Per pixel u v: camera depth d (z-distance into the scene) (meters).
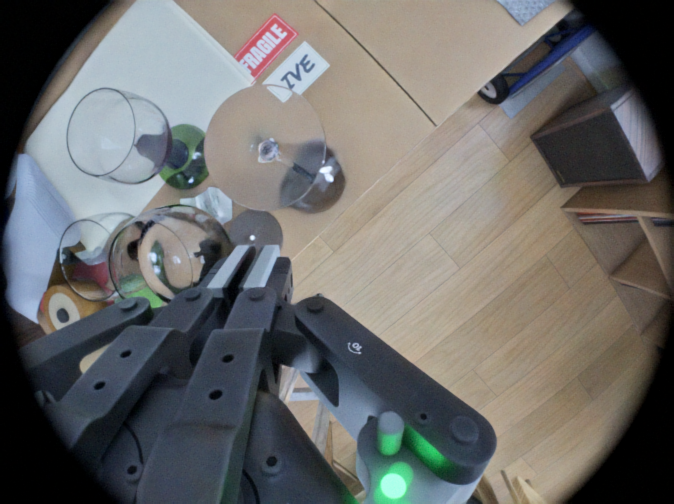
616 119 0.649
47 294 0.408
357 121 0.393
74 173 0.417
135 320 0.079
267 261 0.112
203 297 0.088
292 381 0.625
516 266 1.133
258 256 0.116
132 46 0.389
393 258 1.160
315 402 1.276
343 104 0.391
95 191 0.424
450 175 1.099
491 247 1.129
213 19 0.383
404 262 1.159
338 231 1.158
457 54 0.371
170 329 0.067
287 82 0.390
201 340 0.088
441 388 0.058
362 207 1.138
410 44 0.373
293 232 0.421
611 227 1.065
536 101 1.035
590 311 1.139
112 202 0.429
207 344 0.062
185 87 0.399
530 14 0.353
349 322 0.077
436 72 0.377
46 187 0.401
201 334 0.087
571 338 1.161
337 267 1.179
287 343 0.083
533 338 1.171
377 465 0.051
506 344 1.183
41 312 0.475
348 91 0.388
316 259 1.180
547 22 0.353
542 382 1.198
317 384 0.082
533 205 1.094
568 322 1.152
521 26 0.358
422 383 0.059
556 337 1.165
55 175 0.406
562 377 1.189
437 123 0.387
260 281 0.098
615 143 0.706
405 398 0.056
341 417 0.074
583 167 0.893
